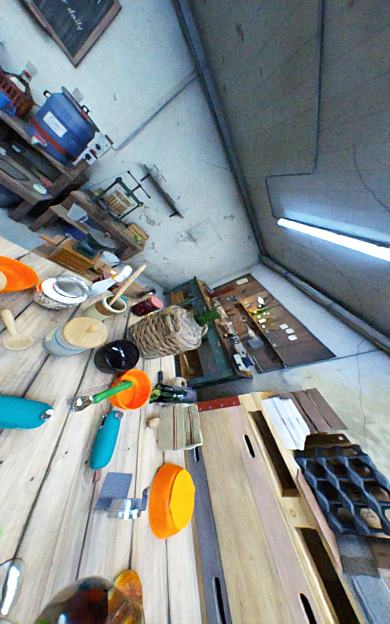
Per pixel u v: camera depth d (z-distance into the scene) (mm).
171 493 348
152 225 2249
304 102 837
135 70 1228
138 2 1028
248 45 896
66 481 267
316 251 1582
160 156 1659
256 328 2194
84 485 281
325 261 1559
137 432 408
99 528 265
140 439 404
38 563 208
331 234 1206
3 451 236
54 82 1221
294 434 926
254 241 2734
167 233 2383
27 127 1173
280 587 636
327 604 591
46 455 266
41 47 1103
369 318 1535
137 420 427
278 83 888
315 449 997
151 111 1404
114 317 589
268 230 2238
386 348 1404
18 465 239
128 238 1871
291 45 734
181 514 334
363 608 543
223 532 791
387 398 1280
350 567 607
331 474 822
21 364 308
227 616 651
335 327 1785
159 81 1284
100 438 318
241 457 935
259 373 1826
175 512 327
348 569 601
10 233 1302
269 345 1977
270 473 841
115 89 1285
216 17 951
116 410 371
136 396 454
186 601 297
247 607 642
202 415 1184
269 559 686
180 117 1457
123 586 237
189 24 1110
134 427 410
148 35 1122
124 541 279
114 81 1254
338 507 849
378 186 792
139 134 1509
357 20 542
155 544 309
